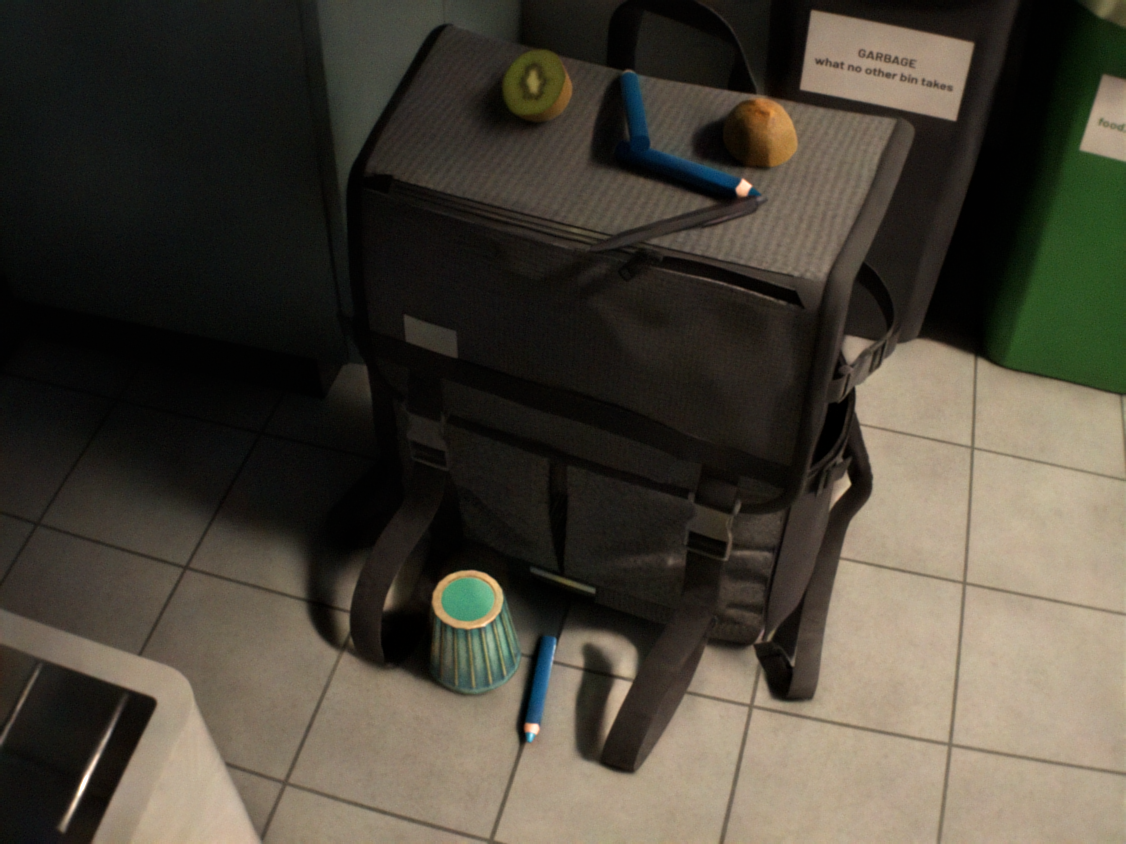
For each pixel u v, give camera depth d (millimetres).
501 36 1564
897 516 1296
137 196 1217
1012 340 1420
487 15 1482
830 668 1164
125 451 1329
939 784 1076
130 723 861
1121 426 1398
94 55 1086
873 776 1083
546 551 1144
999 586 1234
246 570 1225
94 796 1006
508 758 1091
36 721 930
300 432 1357
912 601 1220
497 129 917
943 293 1553
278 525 1266
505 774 1080
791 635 1190
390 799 1057
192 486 1298
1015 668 1164
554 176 885
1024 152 1327
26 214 1281
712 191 859
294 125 1098
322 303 1268
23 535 1241
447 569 1196
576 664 1163
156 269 1294
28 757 1013
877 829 1045
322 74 1049
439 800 1059
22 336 1452
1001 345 1436
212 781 858
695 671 1122
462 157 898
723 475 960
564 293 880
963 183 1282
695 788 1074
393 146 908
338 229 1186
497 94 938
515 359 946
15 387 1394
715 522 989
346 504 1246
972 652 1177
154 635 1164
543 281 880
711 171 853
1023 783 1074
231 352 1373
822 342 835
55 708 891
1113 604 1217
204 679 1133
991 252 1518
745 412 901
